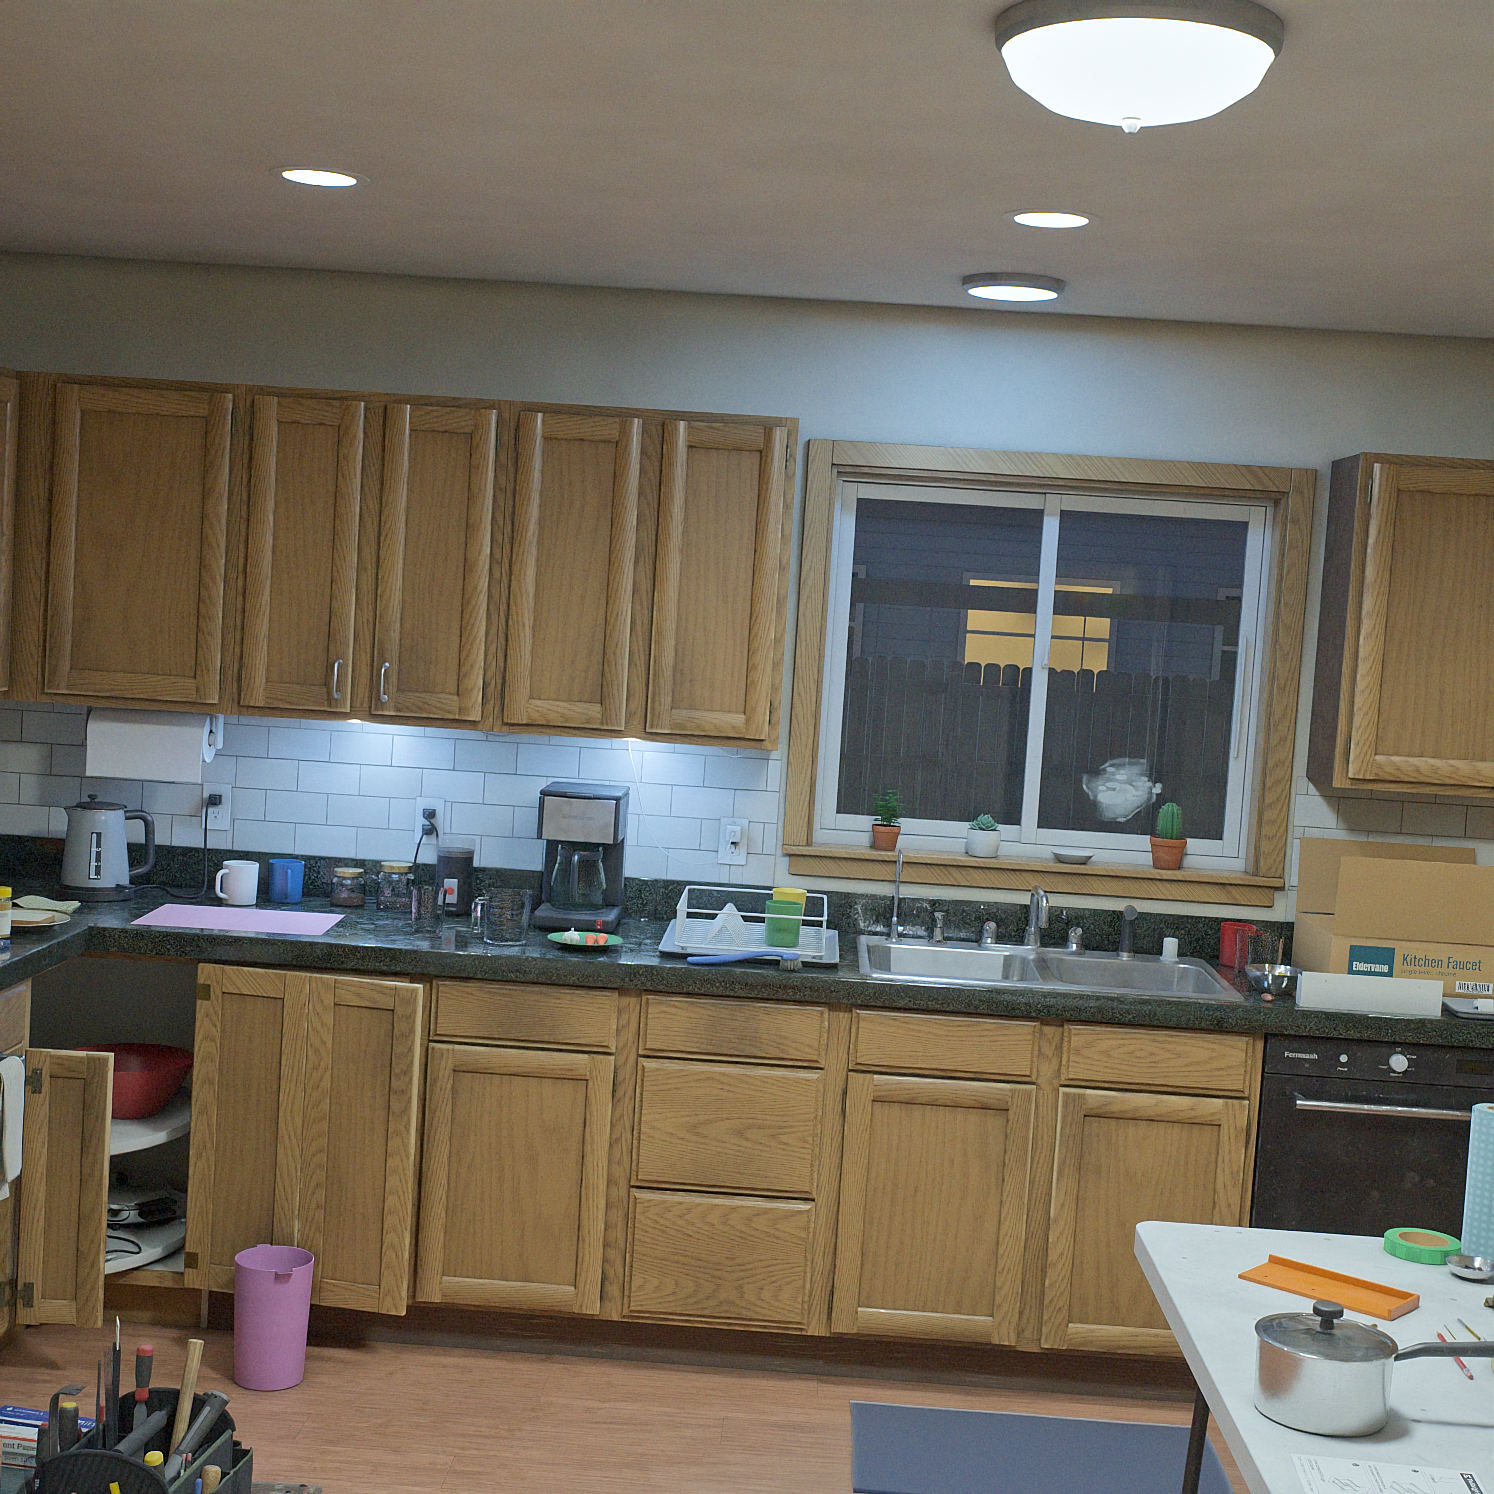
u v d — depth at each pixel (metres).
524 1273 4.586
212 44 2.945
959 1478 4.140
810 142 3.327
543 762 5.130
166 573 4.815
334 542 4.790
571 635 4.791
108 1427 3.653
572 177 3.730
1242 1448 2.521
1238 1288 3.092
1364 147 3.123
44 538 4.833
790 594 5.084
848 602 5.205
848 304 5.030
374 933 4.682
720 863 5.128
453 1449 4.137
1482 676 4.722
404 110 3.283
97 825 4.882
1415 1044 4.490
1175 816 5.097
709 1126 4.540
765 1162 4.541
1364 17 2.472
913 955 4.958
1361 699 4.728
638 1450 4.189
